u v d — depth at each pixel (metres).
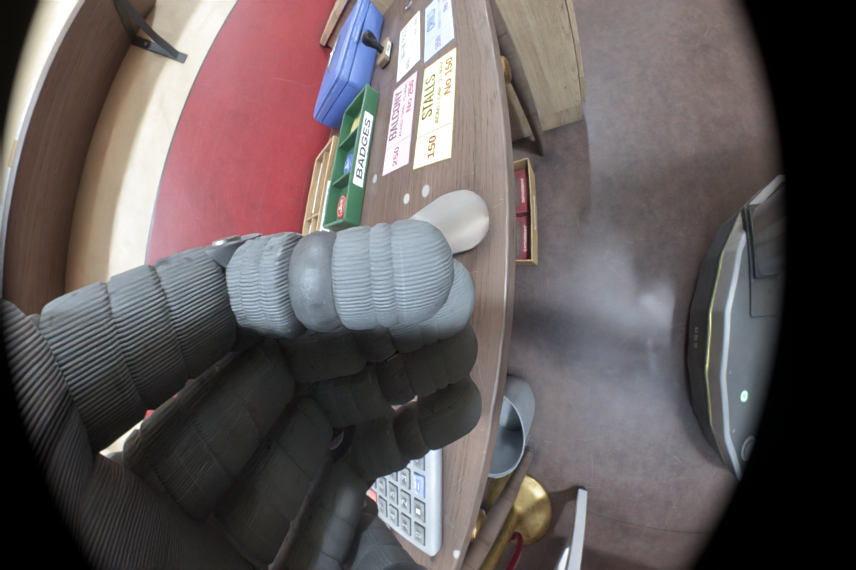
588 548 0.213
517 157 0.818
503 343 0.120
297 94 0.520
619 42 0.413
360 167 0.314
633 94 0.392
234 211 0.409
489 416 0.113
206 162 0.361
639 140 0.385
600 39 0.485
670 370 0.220
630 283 0.390
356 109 0.391
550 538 0.332
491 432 0.110
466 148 0.173
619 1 0.375
